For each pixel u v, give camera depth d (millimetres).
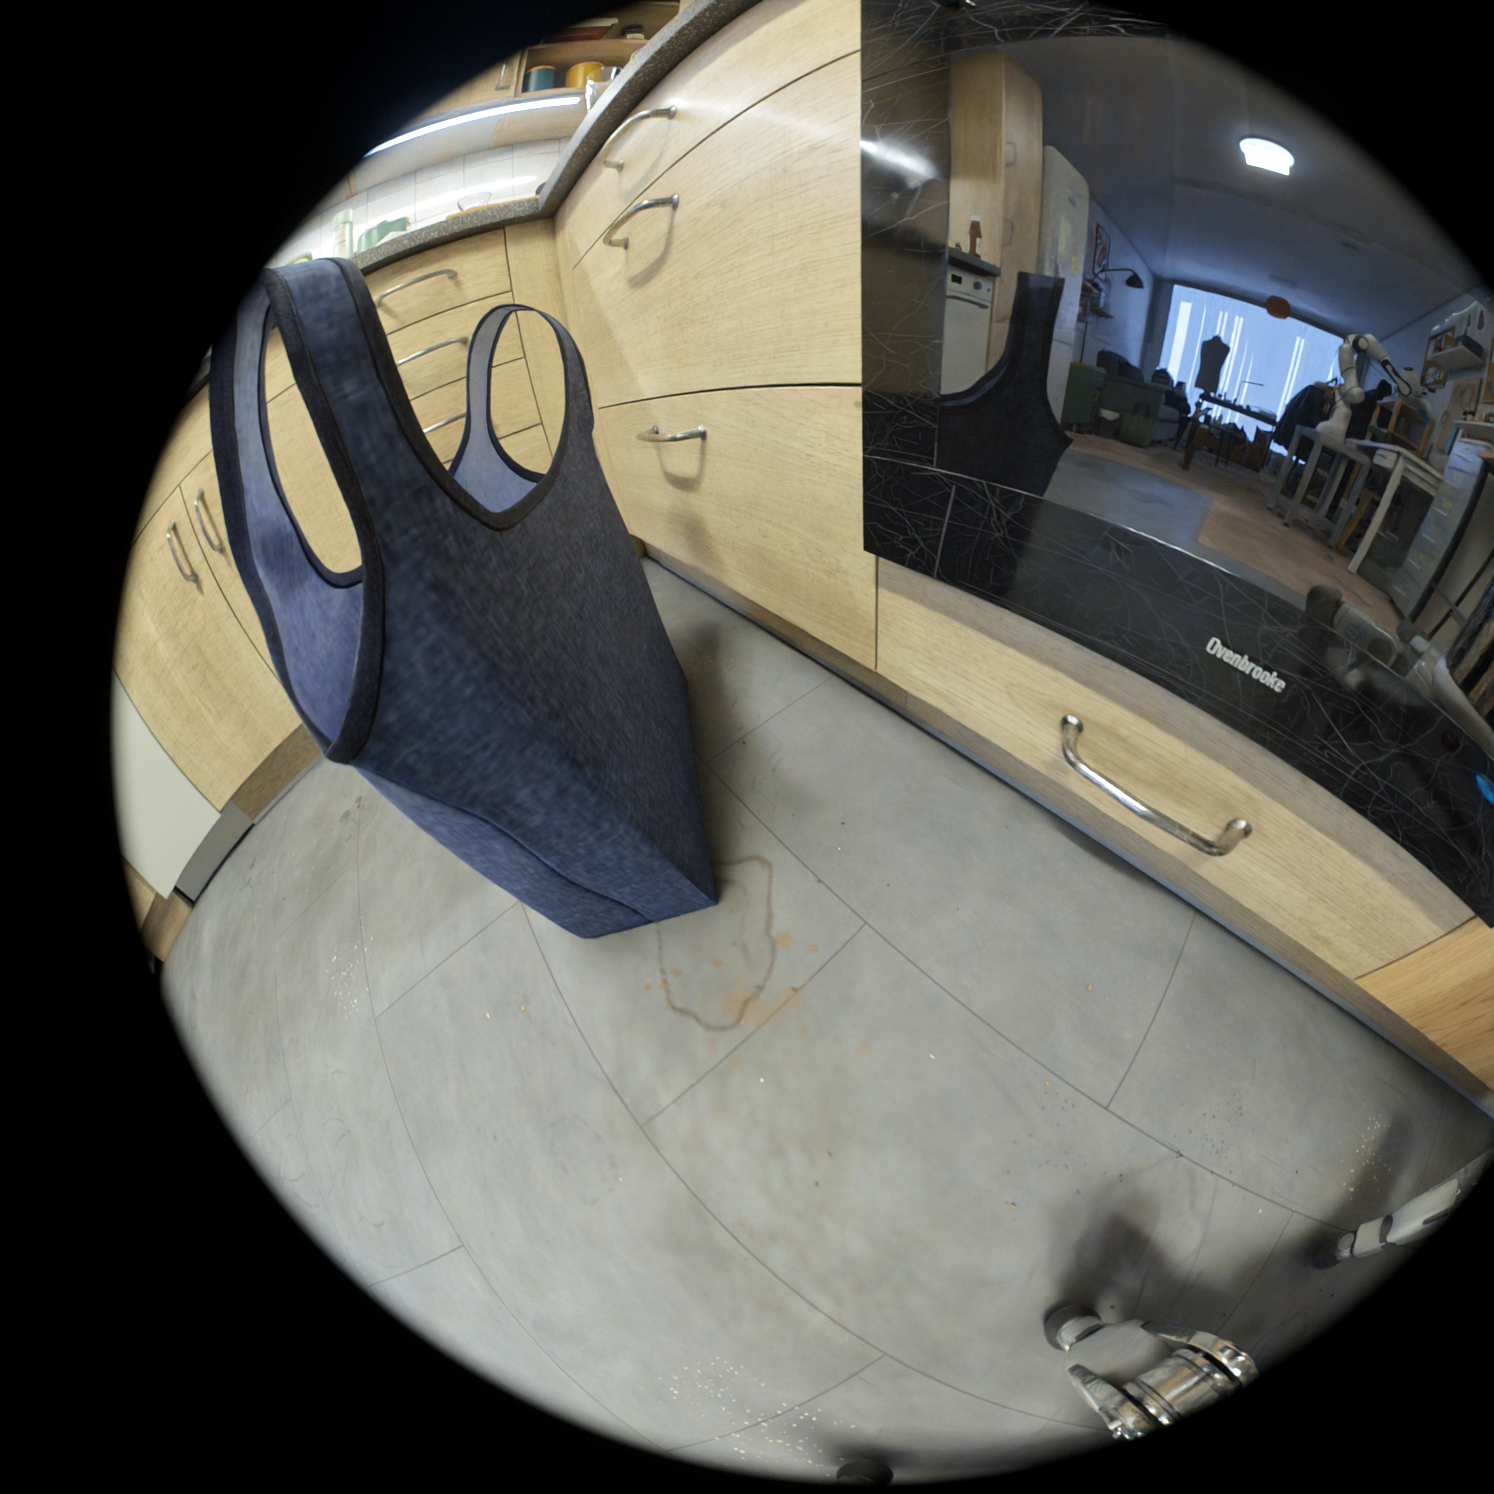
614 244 284
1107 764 315
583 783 226
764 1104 275
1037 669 317
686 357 373
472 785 164
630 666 368
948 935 386
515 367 494
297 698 91
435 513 121
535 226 317
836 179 155
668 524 659
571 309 472
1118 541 201
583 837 242
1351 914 189
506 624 178
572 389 296
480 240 263
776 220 201
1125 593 215
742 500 466
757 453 397
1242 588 164
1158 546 186
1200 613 188
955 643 365
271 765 385
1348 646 132
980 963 365
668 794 368
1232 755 229
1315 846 202
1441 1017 113
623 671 344
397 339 278
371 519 89
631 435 575
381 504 92
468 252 265
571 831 233
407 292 231
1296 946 296
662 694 461
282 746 407
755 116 123
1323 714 156
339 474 67
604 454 708
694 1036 312
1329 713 153
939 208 133
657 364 415
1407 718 116
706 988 344
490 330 219
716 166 176
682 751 476
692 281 291
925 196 131
